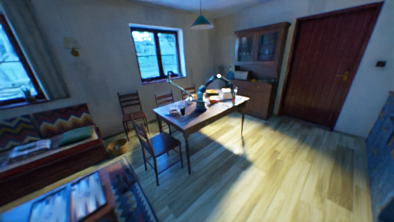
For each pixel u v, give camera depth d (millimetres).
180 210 1364
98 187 1156
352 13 2053
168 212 1352
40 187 1668
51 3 1786
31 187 1609
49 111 1962
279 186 1553
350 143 2187
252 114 3251
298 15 2411
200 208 1372
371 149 1808
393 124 1393
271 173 1724
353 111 2234
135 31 2693
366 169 1710
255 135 2530
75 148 1801
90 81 2268
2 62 1721
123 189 1567
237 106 2155
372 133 2007
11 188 1505
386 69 1878
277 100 3100
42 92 2028
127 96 2655
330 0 2082
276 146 2208
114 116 2653
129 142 2520
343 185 1526
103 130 2586
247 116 3302
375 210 1201
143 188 1615
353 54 2159
